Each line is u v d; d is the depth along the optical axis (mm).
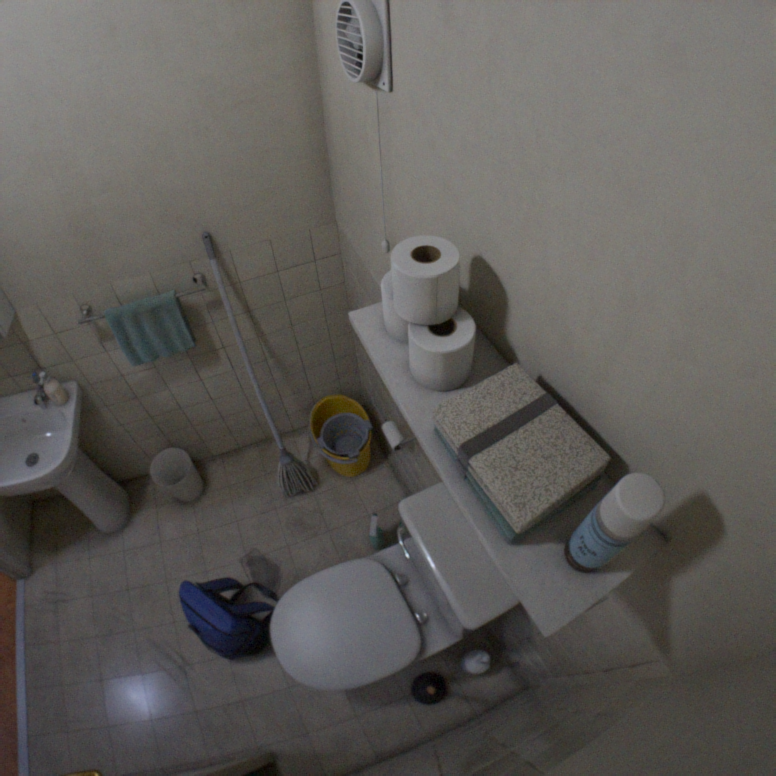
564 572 395
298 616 1017
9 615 1016
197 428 1818
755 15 234
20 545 1281
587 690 588
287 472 1765
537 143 506
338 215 1575
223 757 757
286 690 1027
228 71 1212
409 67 761
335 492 1818
